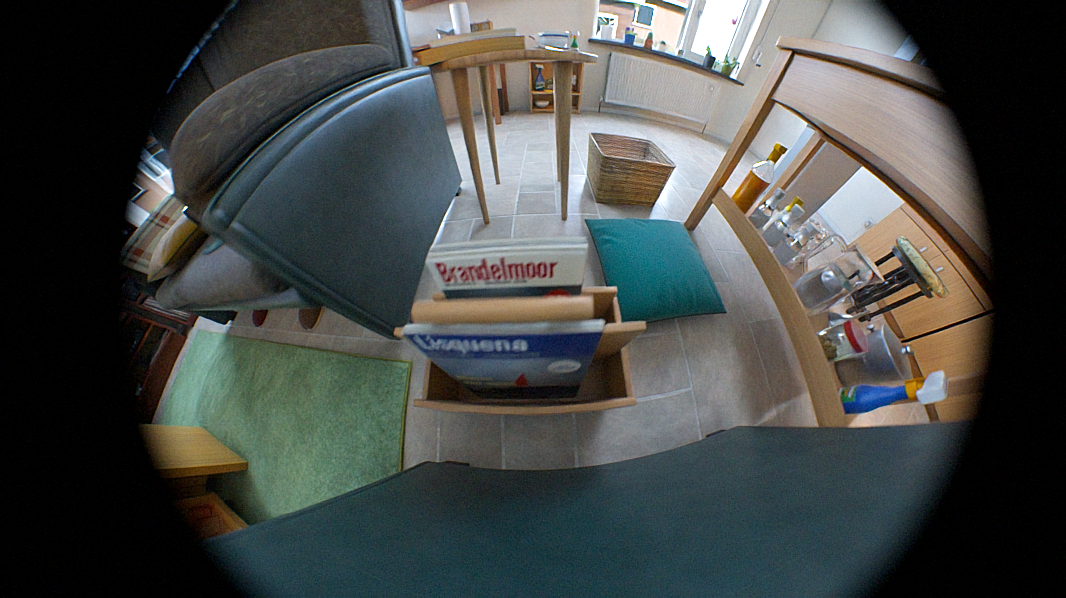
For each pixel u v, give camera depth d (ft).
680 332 1.684
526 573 0.255
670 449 1.092
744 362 1.514
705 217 2.610
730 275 2.051
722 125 5.507
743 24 2.331
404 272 1.497
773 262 1.219
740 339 1.636
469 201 2.549
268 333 1.393
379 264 1.184
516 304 0.549
